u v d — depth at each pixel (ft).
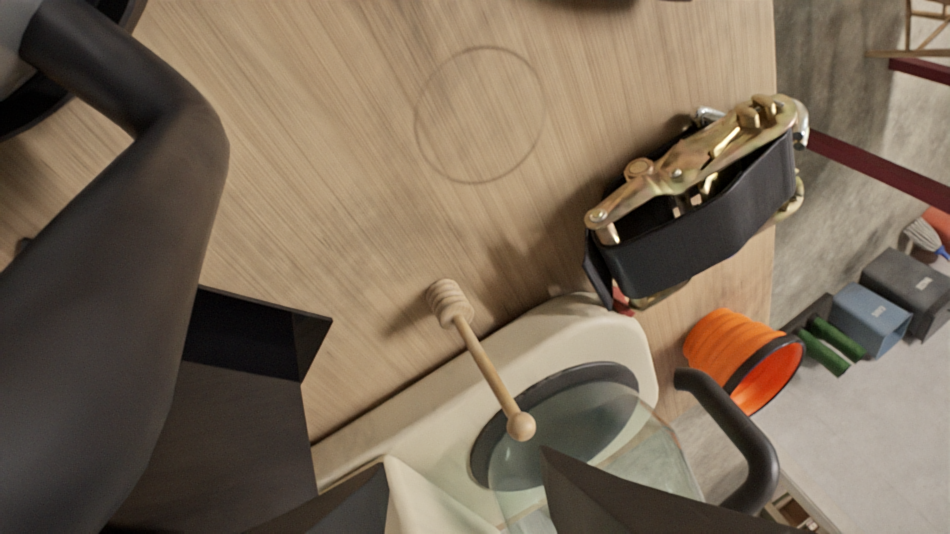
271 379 0.752
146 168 0.230
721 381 1.179
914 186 4.028
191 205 0.237
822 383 8.442
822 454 7.648
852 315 8.095
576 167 0.863
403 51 0.643
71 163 0.557
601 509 0.260
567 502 0.328
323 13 0.578
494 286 0.955
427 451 0.970
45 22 0.321
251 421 0.657
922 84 5.897
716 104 0.896
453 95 0.706
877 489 6.848
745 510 0.747
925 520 6.202
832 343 7.873
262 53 0.578
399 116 0.695
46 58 0.334
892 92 5.714
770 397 1.302
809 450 7.803
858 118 5.730
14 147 0.517
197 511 0.499
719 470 11.724
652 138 0.888
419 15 0.622
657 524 0.223
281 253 0.750
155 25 0.512
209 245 0.697
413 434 0.924
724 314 1.297
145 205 0.200
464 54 0.675
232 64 0.572
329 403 0.975
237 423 0.640
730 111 0.812
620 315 0.973
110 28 0.353
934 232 7.871
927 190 3.908
